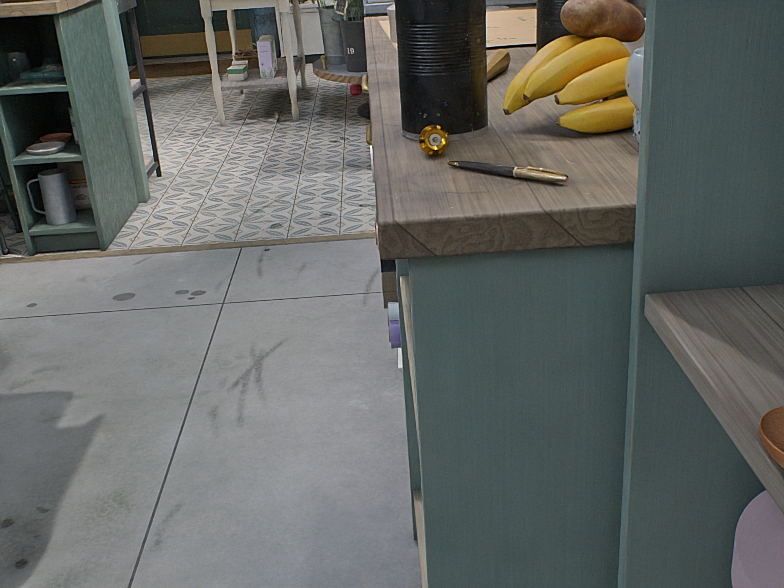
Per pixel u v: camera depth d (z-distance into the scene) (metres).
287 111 5.562
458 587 0.939
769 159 0.706
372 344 2.575
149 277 3.151
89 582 1.722
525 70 1.017
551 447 0.875
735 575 0.708
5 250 3.445
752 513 0.747
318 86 6.263
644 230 0.725
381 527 1.822
